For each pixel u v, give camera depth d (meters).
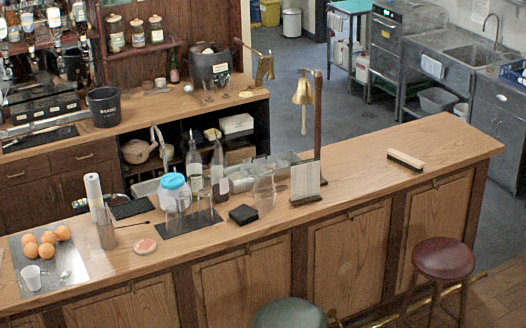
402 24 5.561
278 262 3.027
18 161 3.615
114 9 4.097
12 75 3.661
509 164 4.734
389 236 3.348
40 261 2.576
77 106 4.089
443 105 5.560
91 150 3.823
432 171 3.157
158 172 4.220
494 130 4.804
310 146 5.651
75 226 2.808
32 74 3.733
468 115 5.066
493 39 5.295
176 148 4.292
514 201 4.744
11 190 3.669
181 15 4.349
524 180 4.759
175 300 2.840
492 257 4.148
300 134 5.863
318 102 2.874
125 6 4.124
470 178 3.504
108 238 2.625
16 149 3.621
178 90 4.347
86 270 2.526
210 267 2.836
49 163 3.723
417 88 6.186
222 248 2.705
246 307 3.061
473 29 5.494
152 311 2.786
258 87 4.319
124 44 4.099
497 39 5.179
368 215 3.190
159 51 4.389
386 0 5.952
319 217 2.906
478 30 5.438
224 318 3.023
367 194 2.993
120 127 3.862
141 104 4.159
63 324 2.576
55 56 3.732
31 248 2.561
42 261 2.576
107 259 2.591
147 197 2.997
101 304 2.633
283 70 7.307
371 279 3.438
